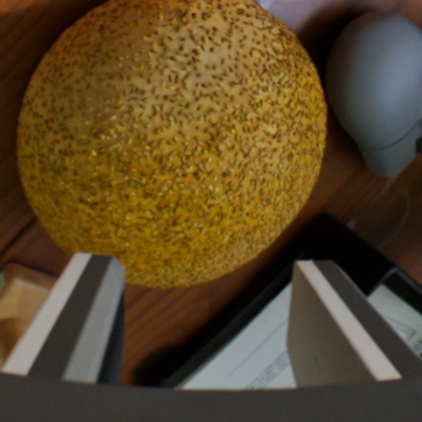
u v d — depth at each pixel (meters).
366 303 0.074
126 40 0.172
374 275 0.263
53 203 0.168
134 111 0.164
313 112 0.197
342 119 0.263
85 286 0.075
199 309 0.293
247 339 0.314
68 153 0.163
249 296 0.298
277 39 0.193
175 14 0.180
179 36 0.175
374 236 0.354
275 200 0.187
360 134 0.263
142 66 0.167
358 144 0.281
